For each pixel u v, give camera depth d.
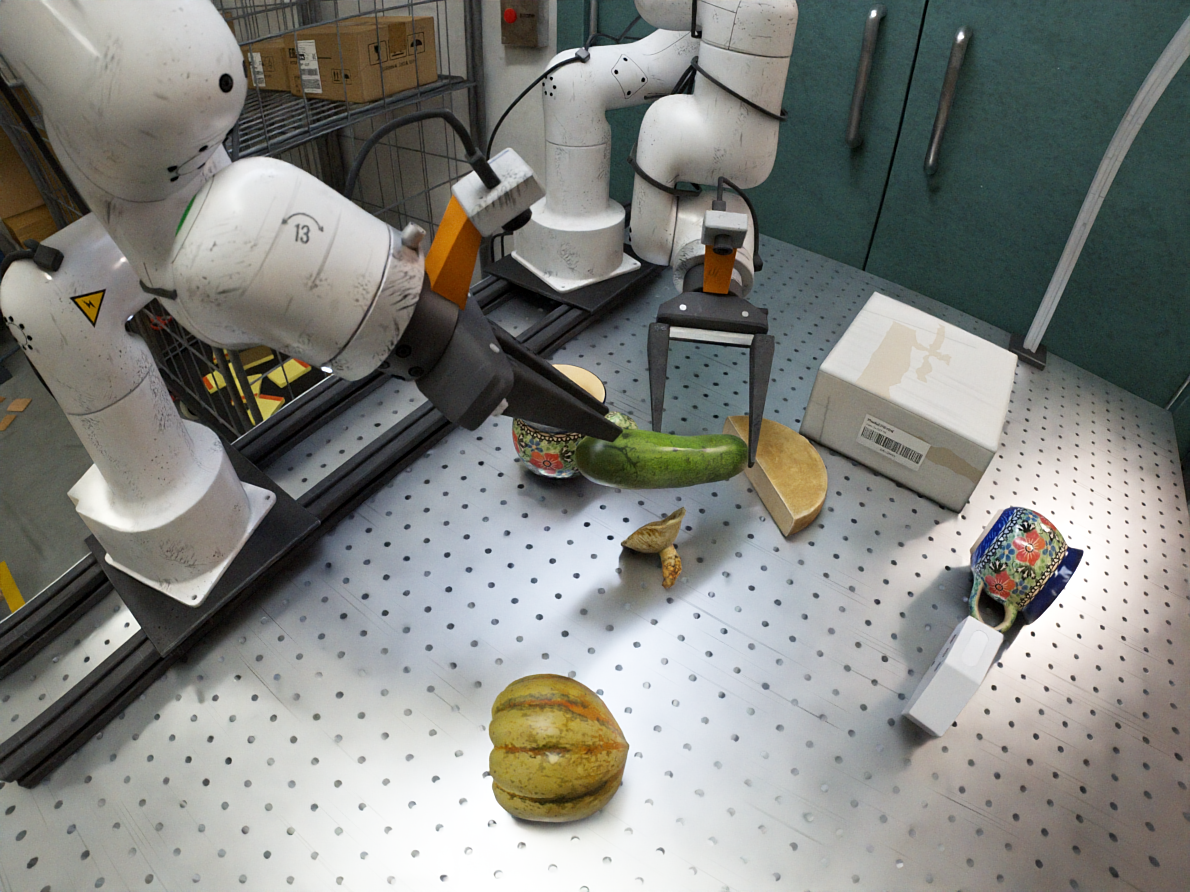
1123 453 0.655
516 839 0.376
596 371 0.731
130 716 0.409
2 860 0.329
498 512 0.579
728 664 0.474
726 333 0.560
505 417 0.672
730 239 0.506
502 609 0.507
